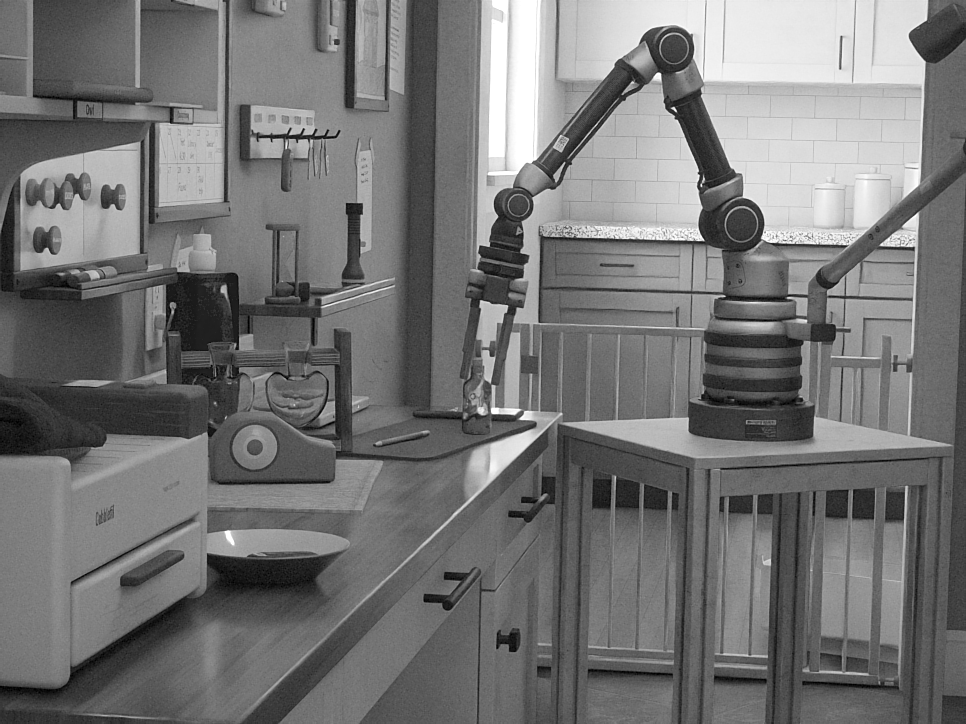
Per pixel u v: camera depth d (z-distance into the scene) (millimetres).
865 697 4800
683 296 7104
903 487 7058
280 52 3724
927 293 4761
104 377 2875
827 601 5164
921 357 4779
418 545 2212
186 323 2979
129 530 1716
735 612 5659
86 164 2741
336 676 1965
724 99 7610
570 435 3207
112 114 2022
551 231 7112
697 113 3073
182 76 2369
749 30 7268
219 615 1864
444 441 2962
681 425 3242
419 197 4921
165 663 1689
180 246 3191
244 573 1980
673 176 7661
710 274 7094
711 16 7273
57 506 1569
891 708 4710
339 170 4204
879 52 7212
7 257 2495
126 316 2957
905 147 7534
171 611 1876
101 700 1573
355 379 4417
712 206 3094
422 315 4945
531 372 4928
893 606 5081
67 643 1590
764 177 7615
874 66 7210
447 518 2377
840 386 7057
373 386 4597
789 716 3437
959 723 4597
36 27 2093
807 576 4891
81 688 1606
